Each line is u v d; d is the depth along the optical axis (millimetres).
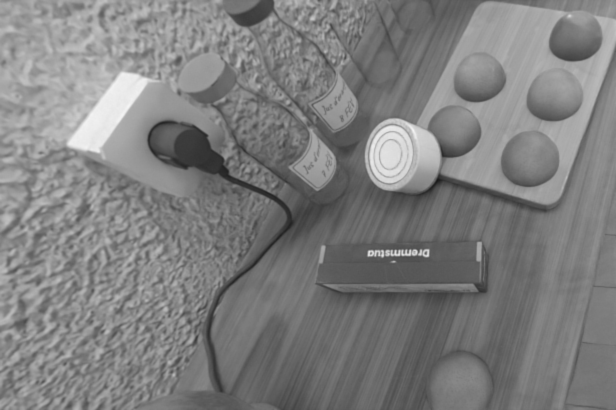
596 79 462
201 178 372
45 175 294
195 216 416
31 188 288
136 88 310
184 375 431
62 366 334
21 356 306
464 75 462
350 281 387
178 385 428
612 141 449
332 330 421
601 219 417
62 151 300
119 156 303
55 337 324
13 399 308
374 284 387
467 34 523
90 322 346
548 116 445
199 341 459
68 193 309
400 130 411
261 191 420
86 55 299
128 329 379
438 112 446
